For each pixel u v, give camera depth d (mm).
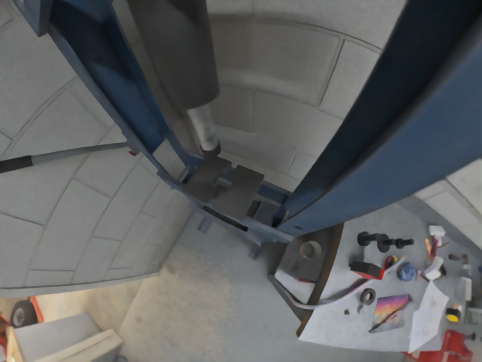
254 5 177
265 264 1156
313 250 1017
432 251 286
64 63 139
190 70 127
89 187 388
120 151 477
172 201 1001
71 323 529
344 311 291
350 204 144
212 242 1262
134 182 614
